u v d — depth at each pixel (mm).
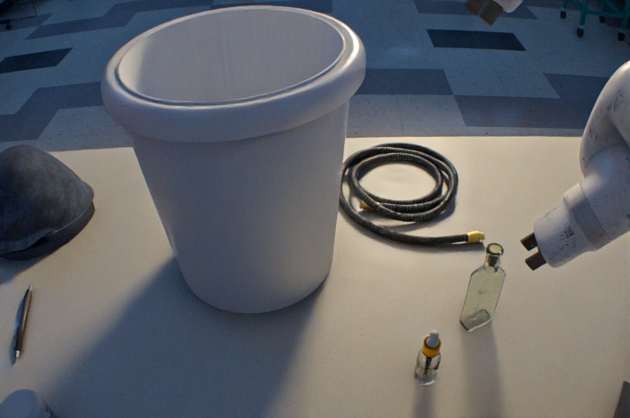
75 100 2852
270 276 675
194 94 748
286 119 509
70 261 808
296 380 639
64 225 831
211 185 564
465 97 2673
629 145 475
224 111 493
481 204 878
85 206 877
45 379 635
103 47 3440
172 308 733
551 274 748
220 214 593
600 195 523
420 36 3301
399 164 971
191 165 548
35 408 536
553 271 752
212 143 525
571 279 737
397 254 798
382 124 2488
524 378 617
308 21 680
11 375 637
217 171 550
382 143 1003
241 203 582
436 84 2786
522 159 973
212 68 744
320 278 750
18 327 695
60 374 643
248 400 618
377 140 1034
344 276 769
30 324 707
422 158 961
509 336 670
